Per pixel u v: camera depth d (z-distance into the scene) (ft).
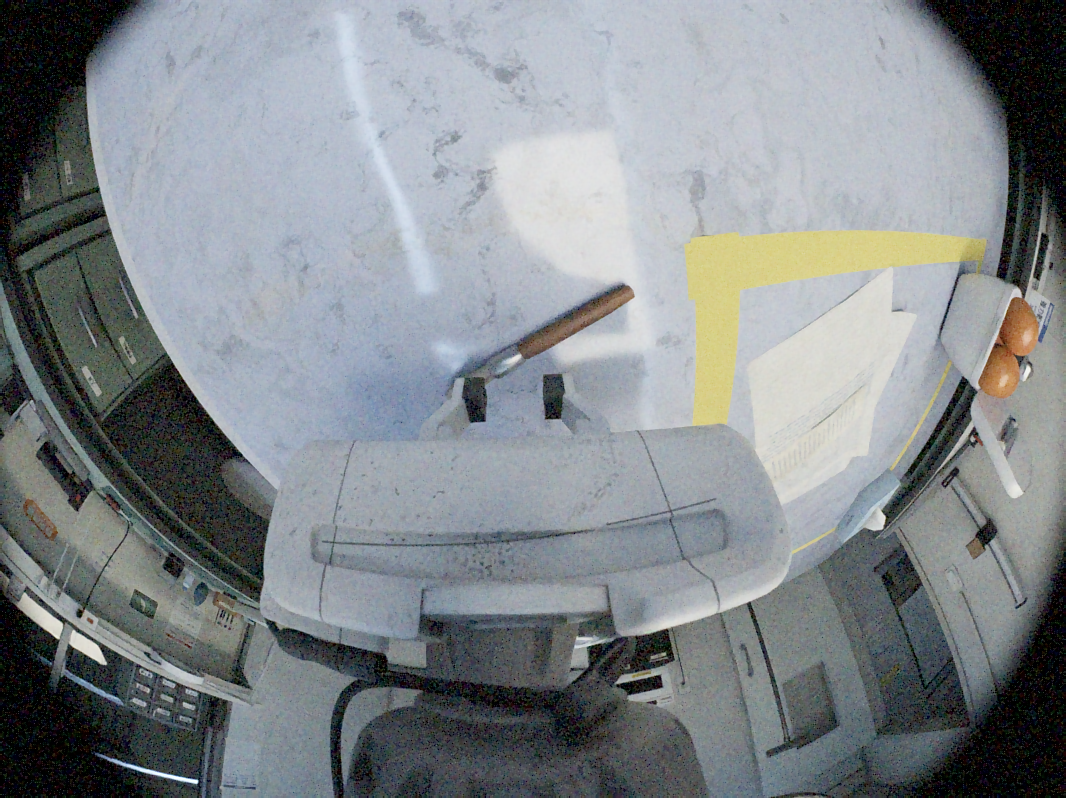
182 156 0.231
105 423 0.897
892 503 1.734
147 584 1.225
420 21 0.215
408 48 0.248
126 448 1.544
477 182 0.411
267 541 0.258
